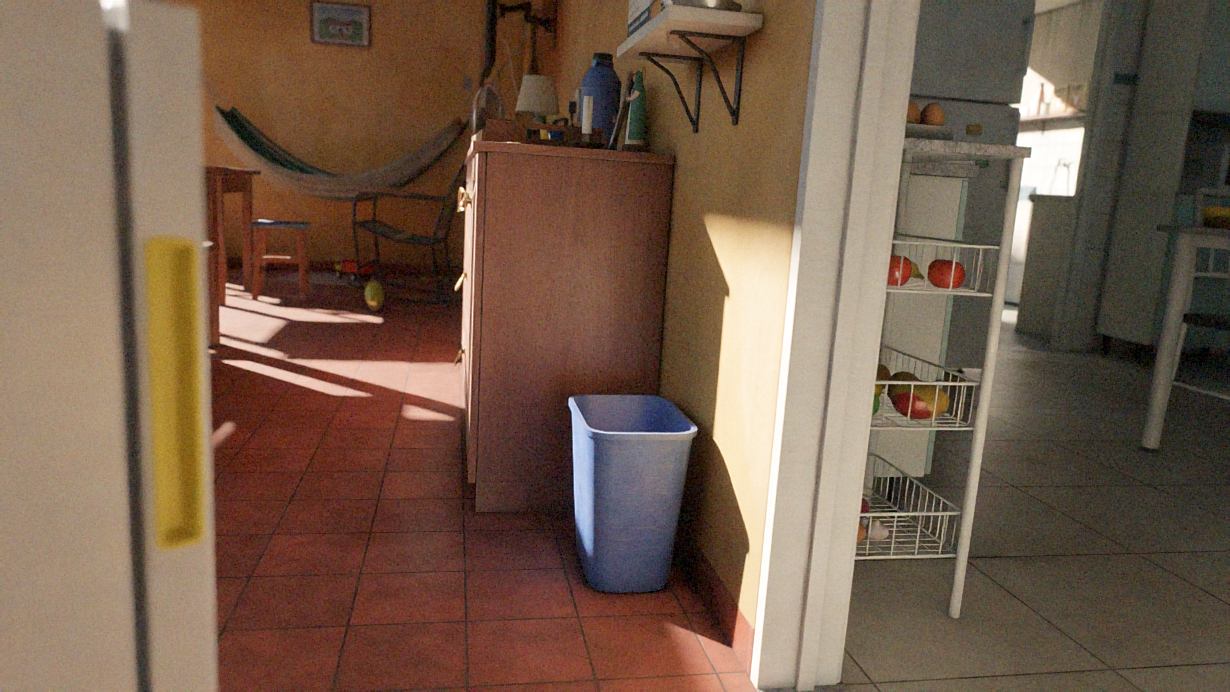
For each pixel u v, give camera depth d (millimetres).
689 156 1810
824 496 1289
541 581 1667
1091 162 4756
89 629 532
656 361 2009
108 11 514
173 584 563
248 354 3525
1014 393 3692
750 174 1432
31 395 490
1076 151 7309
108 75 502
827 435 1271
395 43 6388
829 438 1272
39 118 470
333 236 6564
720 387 1563
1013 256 7200
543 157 1871
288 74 6291
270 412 2707
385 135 6497
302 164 6304
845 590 1341
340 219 6551
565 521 1973
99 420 516
